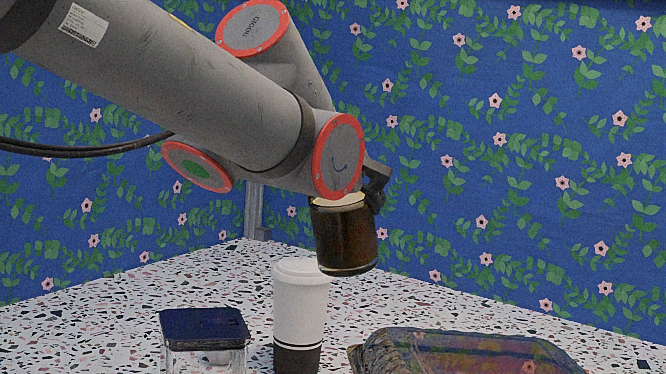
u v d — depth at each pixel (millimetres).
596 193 1587
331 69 1870
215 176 849
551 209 1640
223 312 1117
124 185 1696
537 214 1657
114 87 595
